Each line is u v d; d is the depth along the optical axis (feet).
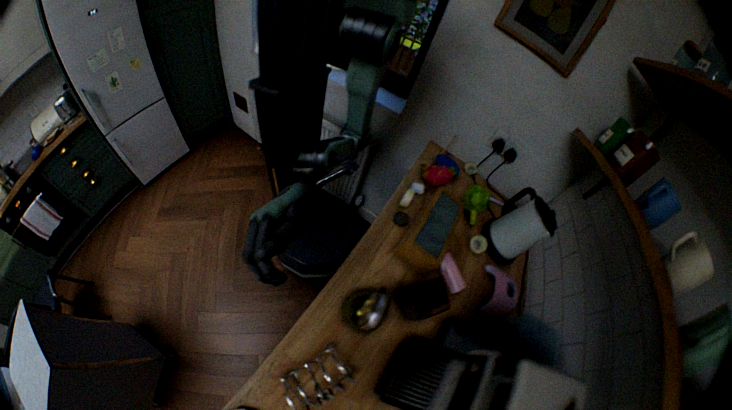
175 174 4.451
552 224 1.239
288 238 0.808
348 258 1.455
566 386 0.325
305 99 1.612
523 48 1.193
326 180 1.199
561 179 1.715
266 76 1.209
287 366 0.936
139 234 3.226
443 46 1.714
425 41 2.185
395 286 1.406
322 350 1.049
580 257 1.106
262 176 5.172
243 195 4.706
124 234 3.031
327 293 1.275
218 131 5.765
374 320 0.934
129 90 2.170
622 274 0.573
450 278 1.453
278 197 0.988
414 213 1.839
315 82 1.596
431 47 1.800
